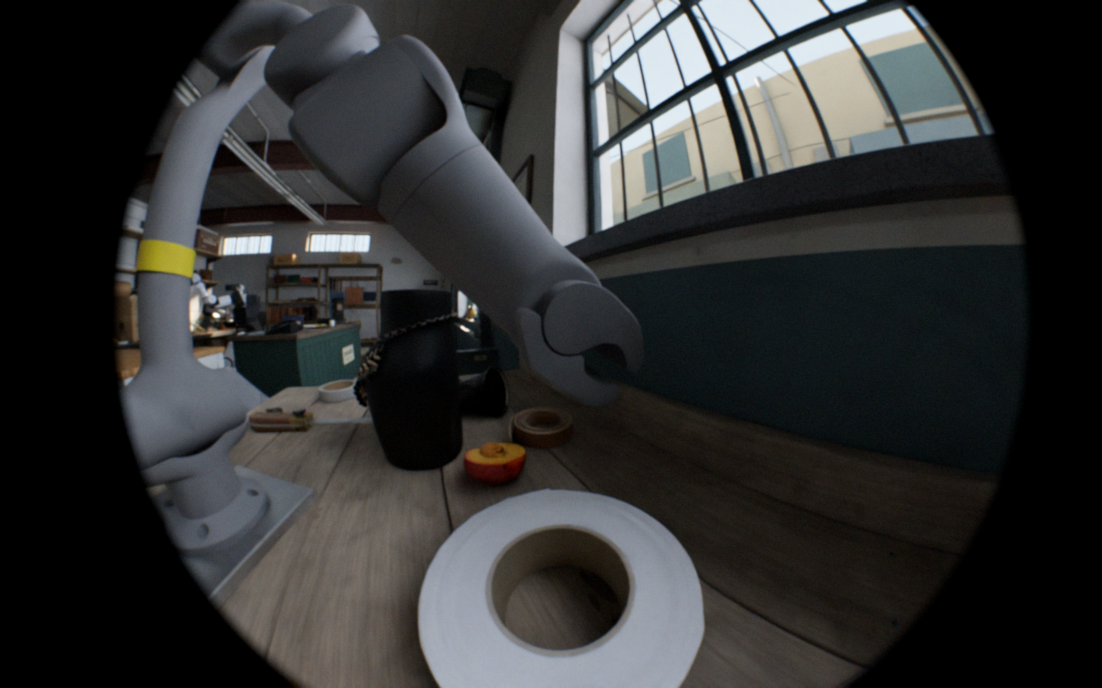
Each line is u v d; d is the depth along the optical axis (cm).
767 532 12.0
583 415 41.4
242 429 8.1
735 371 22.9
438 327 25.3
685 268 28.4
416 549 11.7
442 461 23.5
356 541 10.2
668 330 31.0
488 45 95.9
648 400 31.1
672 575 7.8
